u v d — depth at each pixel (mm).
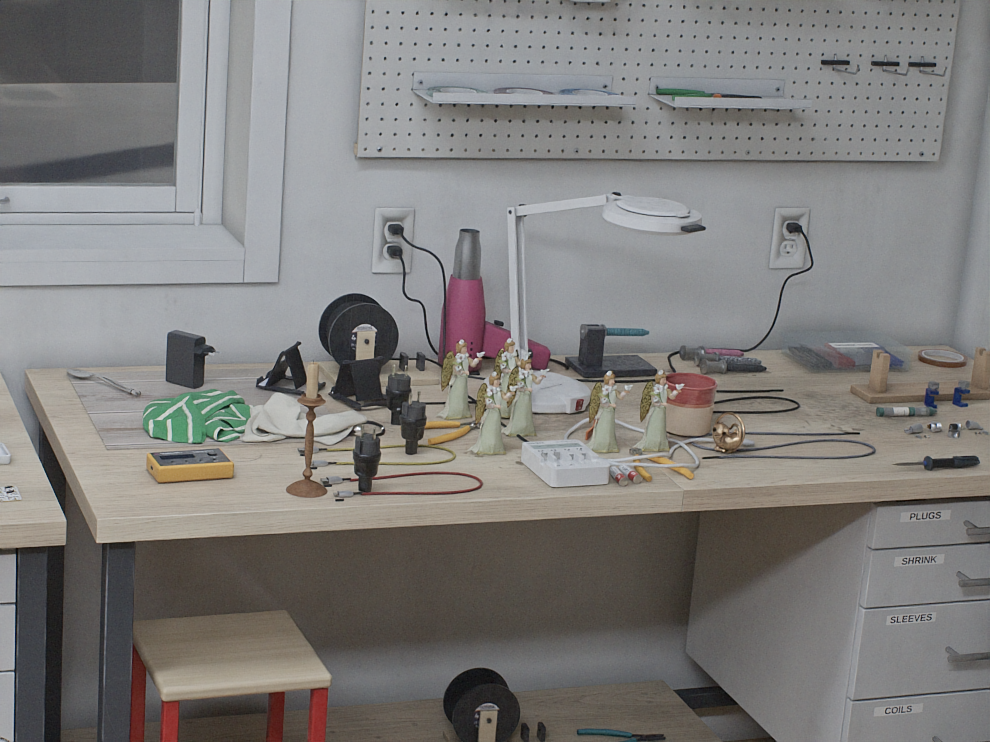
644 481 3228
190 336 3477
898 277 4062
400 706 3899
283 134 3570
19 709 2984
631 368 3759
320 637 3873
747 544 3794
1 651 2950
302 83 3564
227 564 3770
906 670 3481
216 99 3693
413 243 3713
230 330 3647
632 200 3355
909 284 4075
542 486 3172
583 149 3743
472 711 3696
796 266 3976
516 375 3379
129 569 2978
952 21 3914
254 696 3863
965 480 3374
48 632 3610
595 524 3997
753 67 3807
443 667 3976
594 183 3794
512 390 3255
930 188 4029
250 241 3604
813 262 3883
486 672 3755
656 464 3255
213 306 3624
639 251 3863
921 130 3959
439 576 3918
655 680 4092
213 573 3766
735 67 3795
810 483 3279
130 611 2997
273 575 3806
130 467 3116
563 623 4036
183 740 3706
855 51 3866
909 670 3483
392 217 3681
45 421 3333
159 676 3058
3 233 3575
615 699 3997
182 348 3480
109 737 3042
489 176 3724
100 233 3627
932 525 3415
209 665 3104
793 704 3647
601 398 3310
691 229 3276
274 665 3121
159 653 3131
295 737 3749
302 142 3593
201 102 3565
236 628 3238
